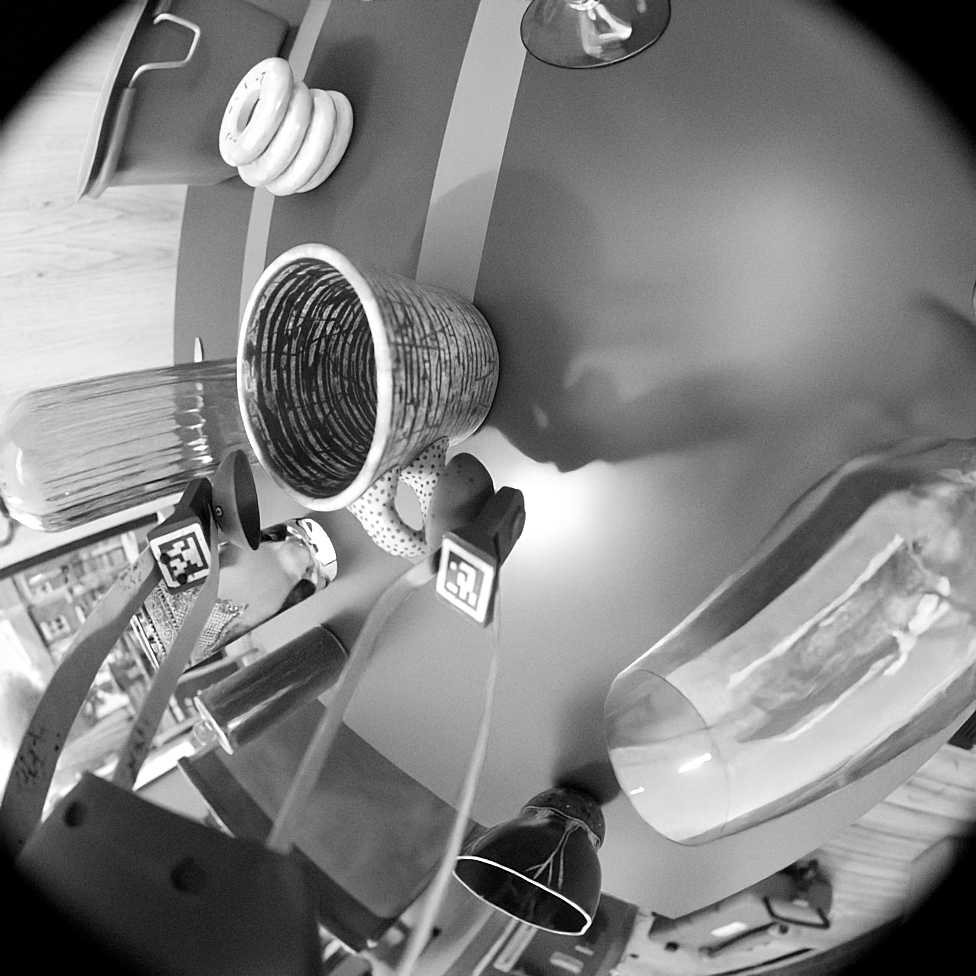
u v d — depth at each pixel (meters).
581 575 0.191
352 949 0.538
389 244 0.198
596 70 0.116
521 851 0.166
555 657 0.212
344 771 1.004
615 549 0.178
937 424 0.091
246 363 0.157
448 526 0.129
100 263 0.358
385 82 0.167
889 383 0.100
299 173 0.184
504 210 0.161
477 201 0.166
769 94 0.086
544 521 0.194
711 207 0.118
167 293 0.470
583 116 0.128
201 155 0.207
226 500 0.127
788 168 0.096
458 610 0.116
